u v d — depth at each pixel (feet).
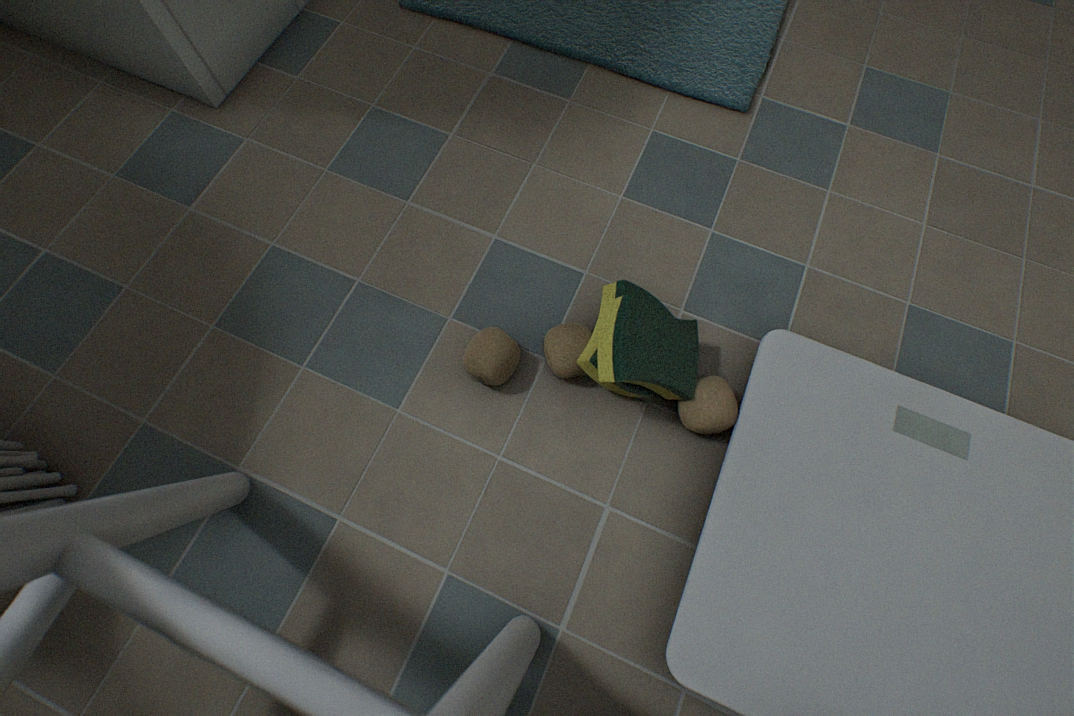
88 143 1.777
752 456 1.327
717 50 1.942
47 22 1.804
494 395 1.476
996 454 1.336
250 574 1.304
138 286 1.586
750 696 1.140
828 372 1.410
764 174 1.762
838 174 1.766
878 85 1.912
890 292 1.607
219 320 1.549
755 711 1.131
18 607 0.804
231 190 1.715
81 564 0.748
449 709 0.730
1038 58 1.972
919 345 1.546
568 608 1.286
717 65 1.910
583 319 1.563
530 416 1.456
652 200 1.720
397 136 1.803
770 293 1.602
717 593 1.213
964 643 1.182
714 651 1.171
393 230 1.667
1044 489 1.306
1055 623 1.199
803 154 1.794
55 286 1.582
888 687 1.149
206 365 1.498
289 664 0.710
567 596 1.294
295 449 1.416
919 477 1.313
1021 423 1.366
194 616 0.729
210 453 1.411
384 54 1.939
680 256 1.645
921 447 1.340
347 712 0.688
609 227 1.680
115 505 0.888
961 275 1.632
